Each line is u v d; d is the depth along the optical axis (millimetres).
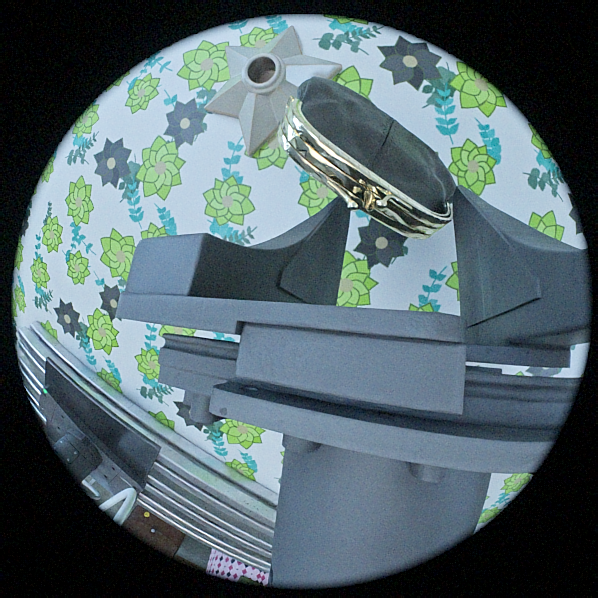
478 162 196
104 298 290
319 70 186
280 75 178
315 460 52
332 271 119
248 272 56
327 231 104
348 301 245
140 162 240
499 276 69
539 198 194
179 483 300
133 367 310
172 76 213
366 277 237
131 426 282
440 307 233
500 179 197
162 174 240
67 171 255
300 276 82
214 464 318
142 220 256
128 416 311
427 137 198
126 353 306
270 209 234
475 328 94
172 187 242
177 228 253
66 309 307
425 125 196
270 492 325
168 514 329
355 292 242
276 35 191
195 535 335
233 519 319
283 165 222
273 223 237
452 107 188
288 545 52
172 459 292
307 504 51
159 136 231
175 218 250
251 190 232
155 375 307
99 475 310
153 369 305
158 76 214
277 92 186
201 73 209
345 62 191
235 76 196
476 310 90
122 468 294
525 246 54
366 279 237
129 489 161
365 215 223
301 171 221
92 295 292
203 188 238
